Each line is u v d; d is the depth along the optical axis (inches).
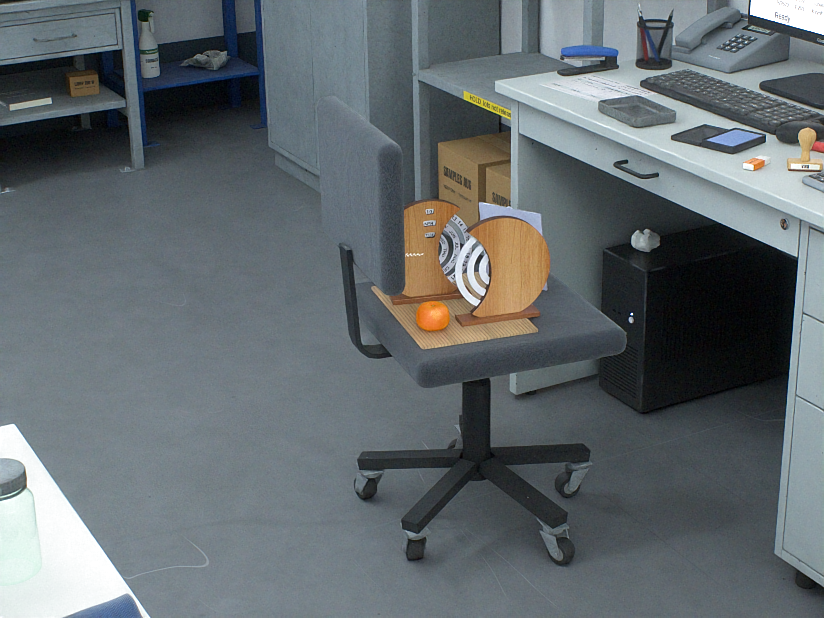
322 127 116.34
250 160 216.96
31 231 191.74
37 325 164.60
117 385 150.67
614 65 138.62
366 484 128.58
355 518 126.71
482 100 164.10
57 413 145.29
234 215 195.78
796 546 113.59
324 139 116.32
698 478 131.73
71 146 224.91
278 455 136.92
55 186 207.95
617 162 122.11
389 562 120.48
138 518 127.30
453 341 113.50
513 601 115.21
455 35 186.02
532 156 137.91
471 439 123.36
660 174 119.19
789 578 117.30
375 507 128.29
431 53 185.26
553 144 131.63
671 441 137.97
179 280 175.74
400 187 106.08
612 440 138.36
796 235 106.83
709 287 141.09
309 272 177.27
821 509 110.27
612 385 145.36
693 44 140.20
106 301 170.40
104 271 178.75
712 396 146.09
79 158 219.42
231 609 114.90
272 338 160.36
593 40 144.64
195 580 118.60
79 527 68.73
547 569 119.14
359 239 111.89
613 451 136.46
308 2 192.72
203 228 191.55
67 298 171.41
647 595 115.59
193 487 131.91
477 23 186.92
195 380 151.40
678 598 115.14
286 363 154.65
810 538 111.99
